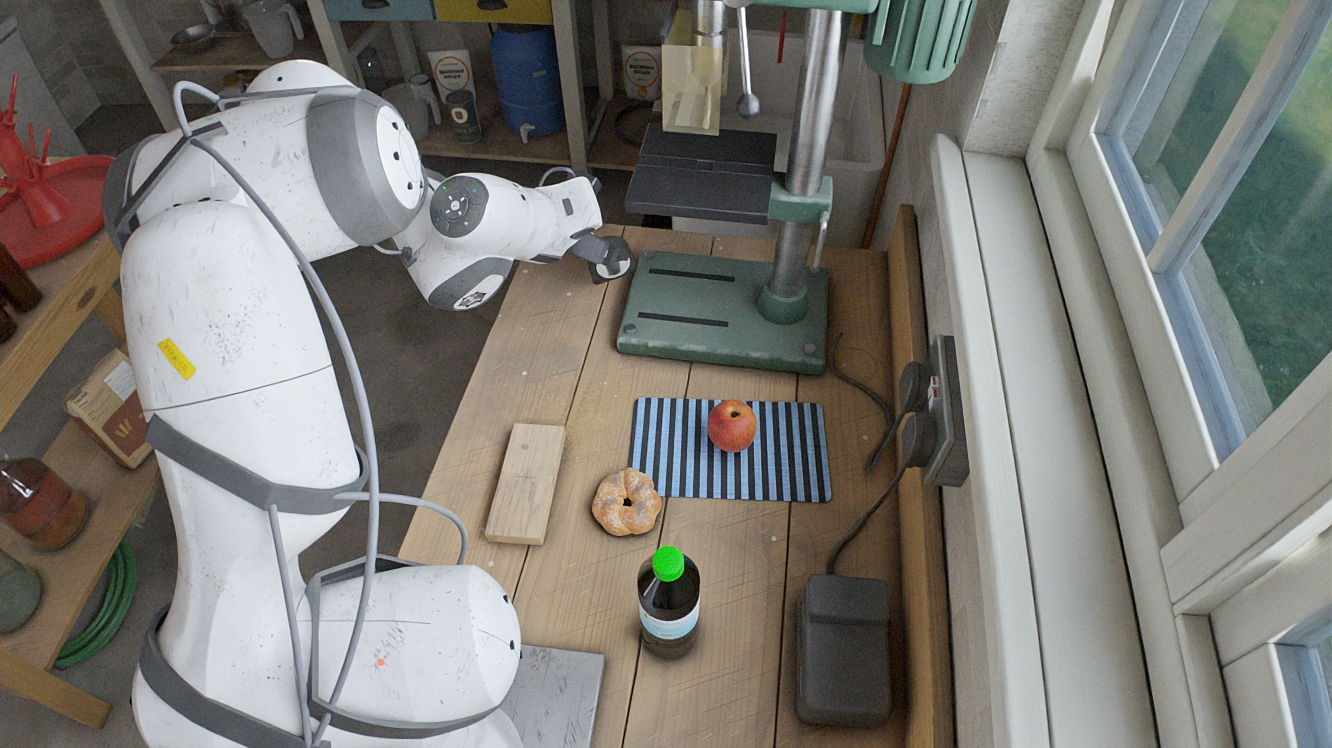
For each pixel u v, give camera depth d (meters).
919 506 0.819
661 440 0.984
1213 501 0.483
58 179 1.570
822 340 1.054
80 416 1.583
